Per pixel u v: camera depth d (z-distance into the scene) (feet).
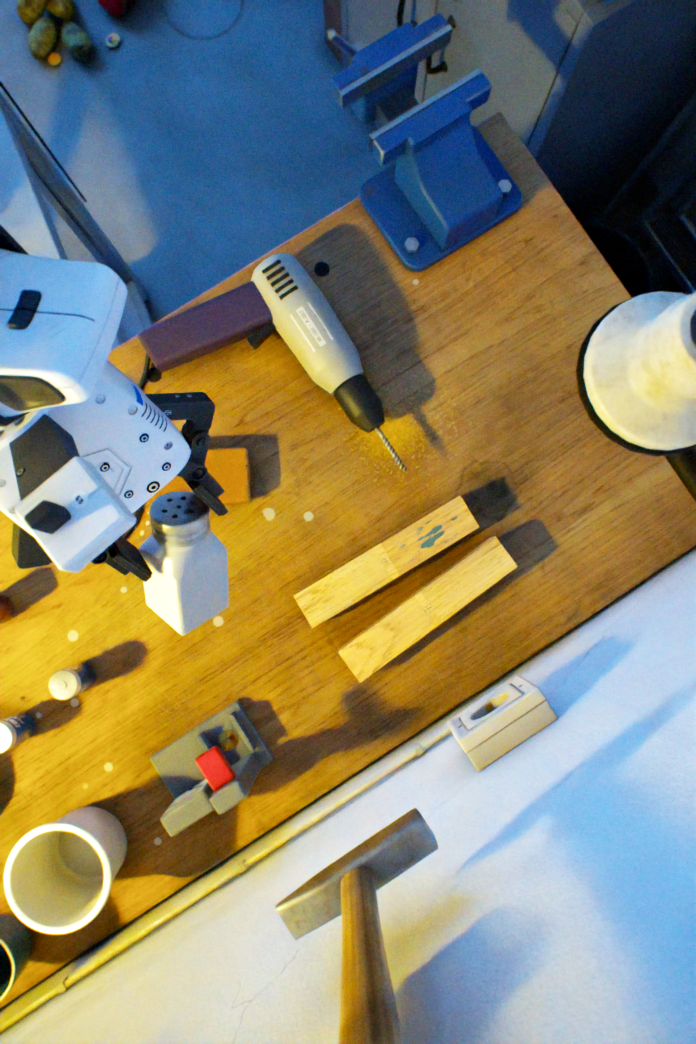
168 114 6.007
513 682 2.284
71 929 2.428
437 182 2.708
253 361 2.908
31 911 2.463
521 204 2.958
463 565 2.730
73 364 0.996
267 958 1.742
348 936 1.174
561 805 1.563
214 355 2.910
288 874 2.218
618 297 2.929
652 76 4.003
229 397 2.897
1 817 2.775
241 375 2.904
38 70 6.036
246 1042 1.436
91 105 6.013
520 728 2.056
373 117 2.854
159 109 6.011
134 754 2.793
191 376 2.904
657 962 0.976
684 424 1.053
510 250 2.944
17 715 2.750
